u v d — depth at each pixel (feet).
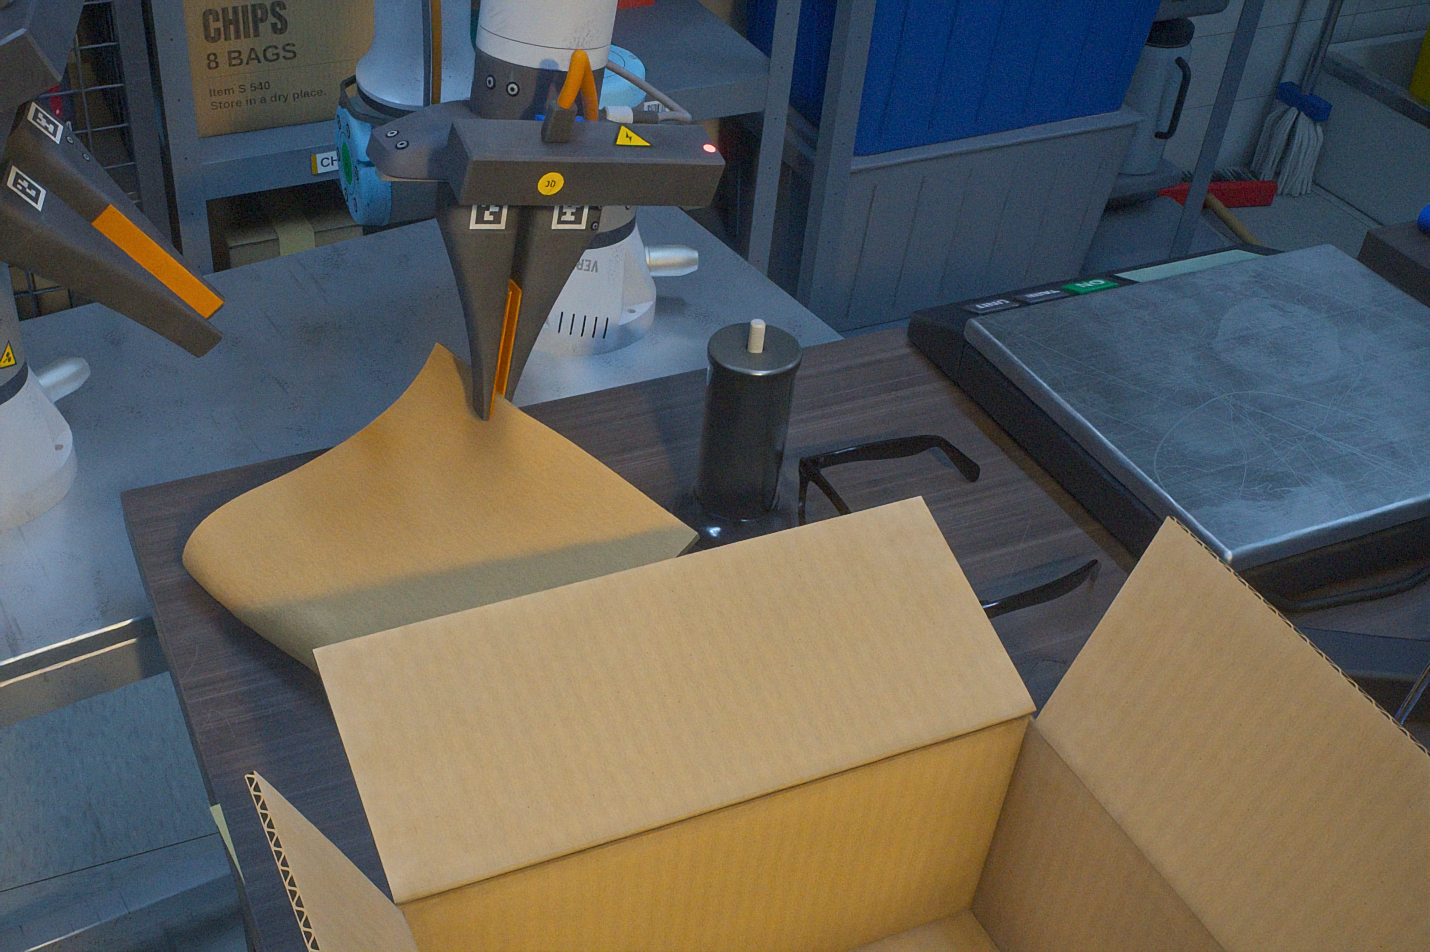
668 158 2.339
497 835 1.891
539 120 2.402
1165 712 1.907
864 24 6.814
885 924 2.277
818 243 7.454
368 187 3.575
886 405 3.370
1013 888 2.216
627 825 1.921
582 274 3.880
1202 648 1.868
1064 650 2.796
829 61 7.001
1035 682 2.734
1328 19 9.903
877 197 7.802
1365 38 10.553
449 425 2.858
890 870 2.193
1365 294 3.379
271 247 6.990
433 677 1.993
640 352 3.991
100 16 6.741
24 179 2.284
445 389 2.896
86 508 3.480
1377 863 1.659
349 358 3.951
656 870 1.982
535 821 1.907
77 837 6.178
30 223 2.246
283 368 3.913
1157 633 1.925
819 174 7.298
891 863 2.183
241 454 3.640
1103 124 8.032
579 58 2.200
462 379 2.863
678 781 1.960
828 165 7.205
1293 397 3.071
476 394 2.762
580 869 1.923
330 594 2.648
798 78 7.949
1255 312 3.313
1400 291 3.392
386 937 1.690
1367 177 10.208
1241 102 10.487
